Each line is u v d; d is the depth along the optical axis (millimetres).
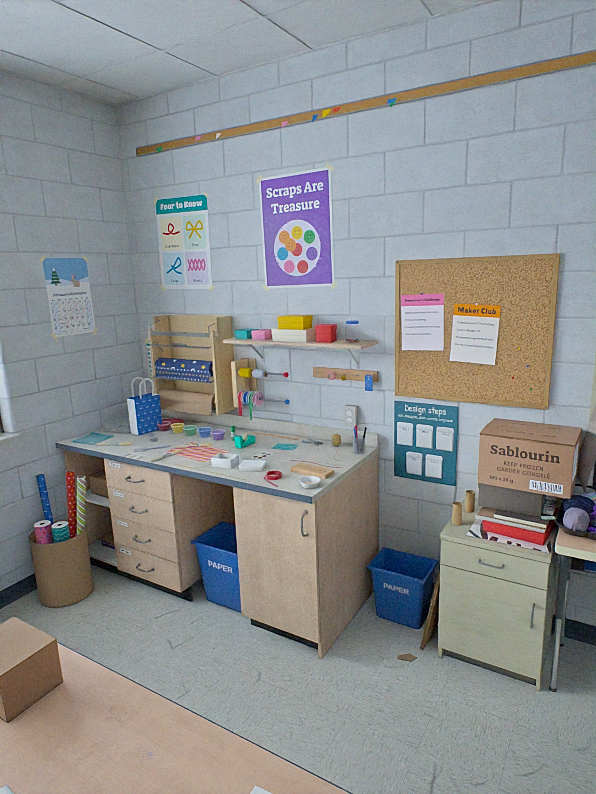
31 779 1192
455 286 2541
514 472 2299
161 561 2975
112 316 3524
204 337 3418
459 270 2516
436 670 2449
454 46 2339
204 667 2518
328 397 3055
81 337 3332
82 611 2976
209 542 3063
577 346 2343
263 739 2116
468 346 2568
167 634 2760
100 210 3369
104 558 3305
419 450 2825
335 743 2087
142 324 3704
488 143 2352
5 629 1493
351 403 2986
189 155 3193
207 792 1148
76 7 2166
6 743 1288
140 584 3220
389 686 2364
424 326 2657
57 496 3286
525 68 2214
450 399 2668
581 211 2227
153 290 3581
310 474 2545
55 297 3153
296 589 2502
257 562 2595
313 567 2421
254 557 2598
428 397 2725
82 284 3302
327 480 2485
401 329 2726
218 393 3247
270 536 2515
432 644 2619
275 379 3221
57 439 3251
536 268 2345
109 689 1447
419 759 2007
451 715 2200
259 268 3109
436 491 2835
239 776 1182
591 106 2133
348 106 2629
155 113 3256
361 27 2430
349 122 2651
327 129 2717
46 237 3073
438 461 2778
